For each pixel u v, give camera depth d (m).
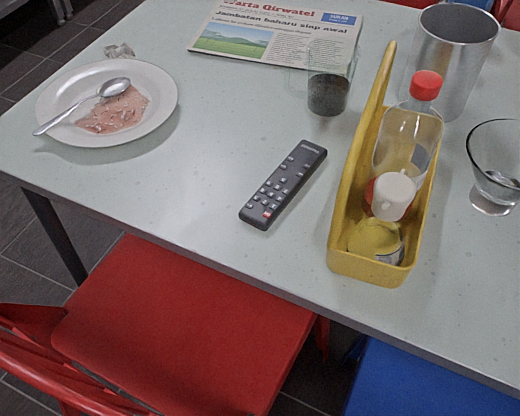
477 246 0.589
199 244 0.596
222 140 0.711
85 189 0.654
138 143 0.709
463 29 0.700
